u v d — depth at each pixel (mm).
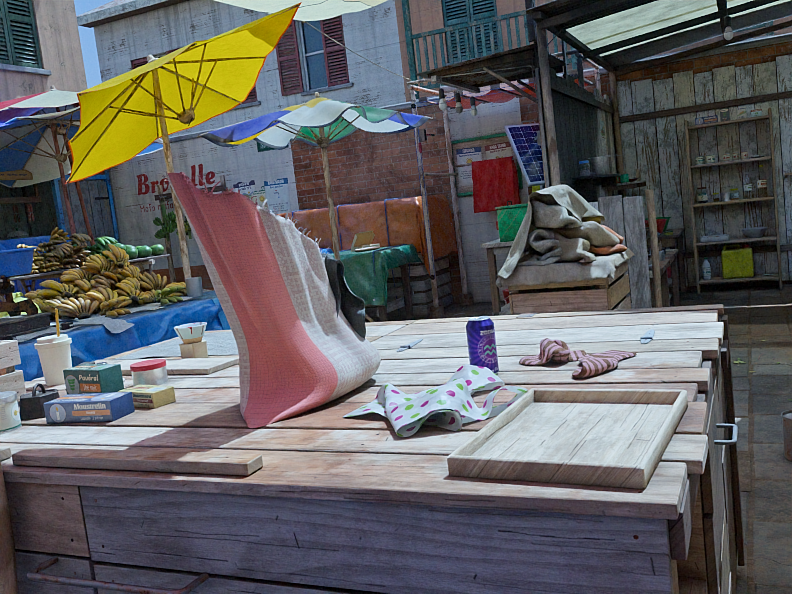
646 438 1097
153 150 9561
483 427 1169
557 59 5914
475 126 8343
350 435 1311
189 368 2046
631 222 4928
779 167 7181
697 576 1415
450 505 1005
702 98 7360
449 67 5544
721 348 1992
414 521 1044
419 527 1042
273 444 1312
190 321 4294
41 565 1313
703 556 1405
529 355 1798
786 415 3022
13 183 9479
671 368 1519
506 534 991
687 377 1428
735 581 2014
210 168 9827
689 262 7623
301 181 9317
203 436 1416
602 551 943
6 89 9638
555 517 961
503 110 8194
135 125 5810
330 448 1251
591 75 7762
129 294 4484
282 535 1138
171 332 4138
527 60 5773
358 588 1097
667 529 913
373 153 8878
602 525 938
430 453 1173
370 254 7128
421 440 1236
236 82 6051
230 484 1149
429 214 8036
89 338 3674
